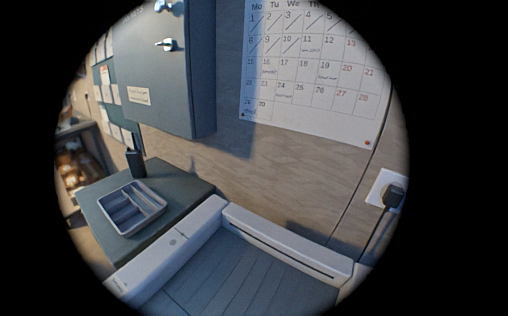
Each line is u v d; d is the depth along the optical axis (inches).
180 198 20.14
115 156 49.12
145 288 8.08
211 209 13.49
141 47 14.94
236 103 15.69
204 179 23.93
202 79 14.42
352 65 9.15
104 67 29.78
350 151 11.40
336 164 12.39
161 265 9.12
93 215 16.53
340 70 9.71
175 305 8.36
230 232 13.47
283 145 14.53
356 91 9.65
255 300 8.86
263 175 17.18
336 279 8.96
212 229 13.02
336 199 13.42
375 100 9.14
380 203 10.89
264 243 11.64
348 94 10.01
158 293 8.89
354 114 10.26
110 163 57.60
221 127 18.02
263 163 16.58
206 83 14.99
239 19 12.18
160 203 18.64
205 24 12.54
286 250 10.60
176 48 12.36
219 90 16.25
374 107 9.34
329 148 12.28
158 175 24.53
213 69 15.16
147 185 22.20
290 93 12.30
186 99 13.98
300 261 10.19
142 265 8.93
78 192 19.70
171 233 11.22
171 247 10.23
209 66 14.60
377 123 9.58
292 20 10.02
